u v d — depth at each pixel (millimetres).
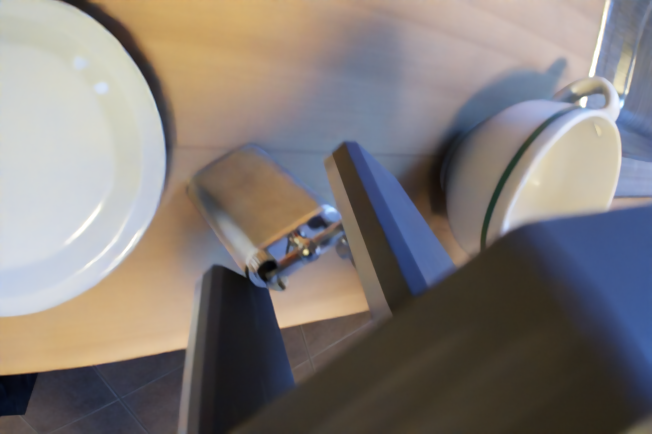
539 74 232
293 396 52
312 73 165
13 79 109
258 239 119
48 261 137
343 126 183
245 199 135
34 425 1185
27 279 134
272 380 102
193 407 86
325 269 216
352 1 160
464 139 206
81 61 115
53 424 1222
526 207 242
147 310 175
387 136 198
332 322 1664
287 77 161
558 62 236
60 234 137
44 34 105
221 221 132
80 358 169
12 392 922
